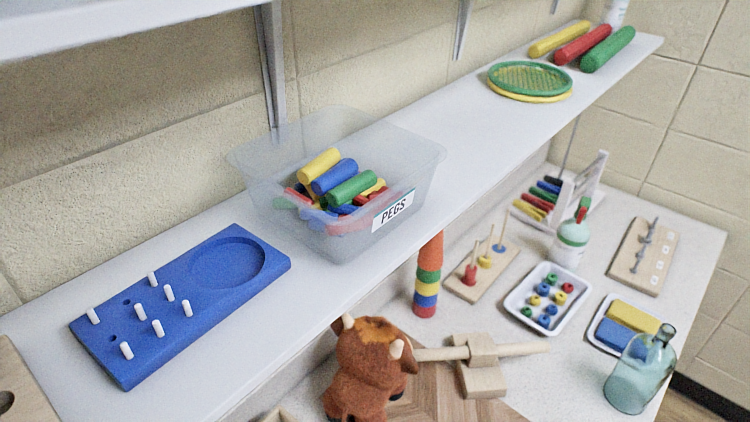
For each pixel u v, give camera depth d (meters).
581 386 1.024
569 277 1.250
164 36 0.495
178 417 0.404
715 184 1.421
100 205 0.520
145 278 0.507
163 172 0.563
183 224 0.609
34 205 0.467
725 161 1.375
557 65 1.098
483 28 1.013
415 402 0.985
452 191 0.682
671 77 1.368
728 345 1.627
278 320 0.489
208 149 0.599
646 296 1.238
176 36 0.505
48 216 0.482
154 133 0.533
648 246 1.364
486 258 1.275
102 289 0.518
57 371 0.437
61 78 0.438
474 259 1.188
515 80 1.020
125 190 0.535
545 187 1.568
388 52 0.797
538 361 1.072
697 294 1.248
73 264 0.525
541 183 1.574
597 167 1.479
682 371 1.797
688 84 1.347
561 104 0.927
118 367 0.420
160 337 0.447
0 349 0.426
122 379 0.411
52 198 0.478
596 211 1.529
